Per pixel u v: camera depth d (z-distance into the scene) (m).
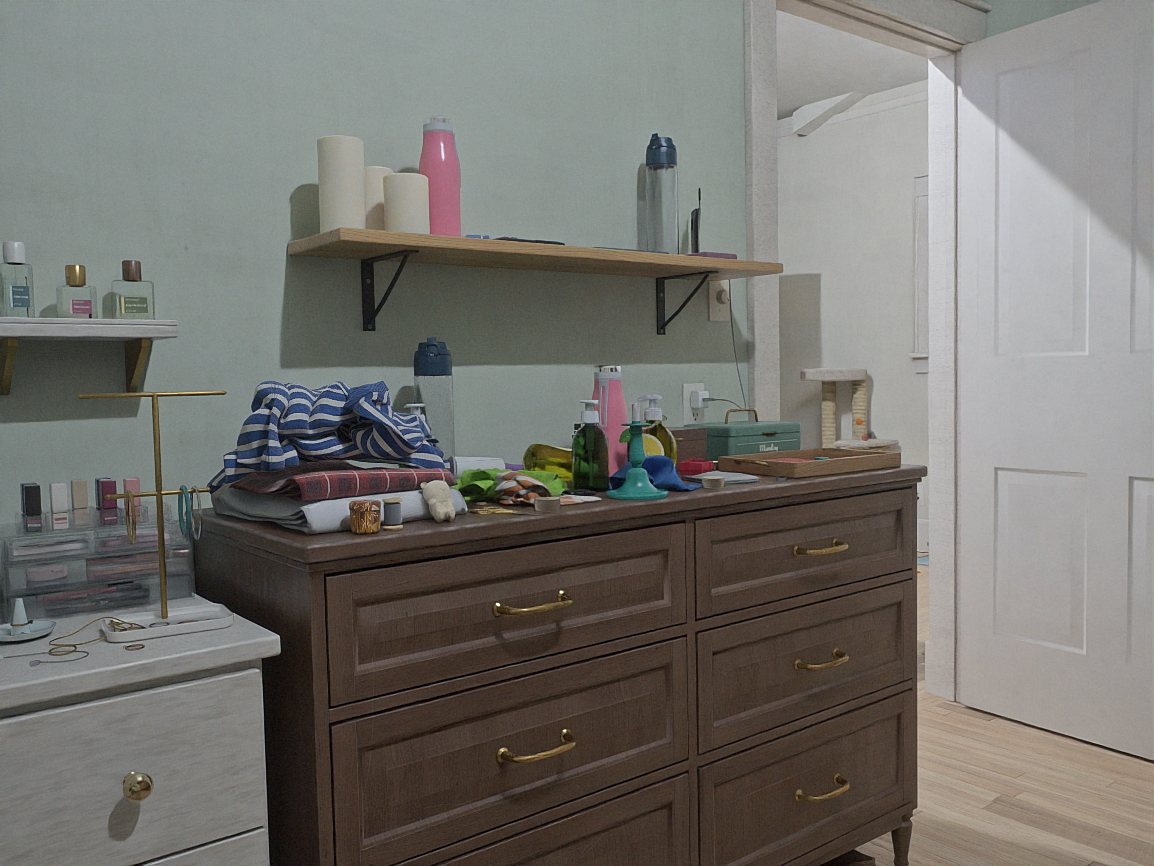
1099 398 2.693
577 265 1.956
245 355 1.666
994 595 2.984
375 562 1.292
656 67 2.223
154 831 1.134
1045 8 2.901
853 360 6.112
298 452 1.452
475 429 1.955
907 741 2.065
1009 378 2.908
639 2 2.186
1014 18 2.974
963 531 3.059
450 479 1.446
